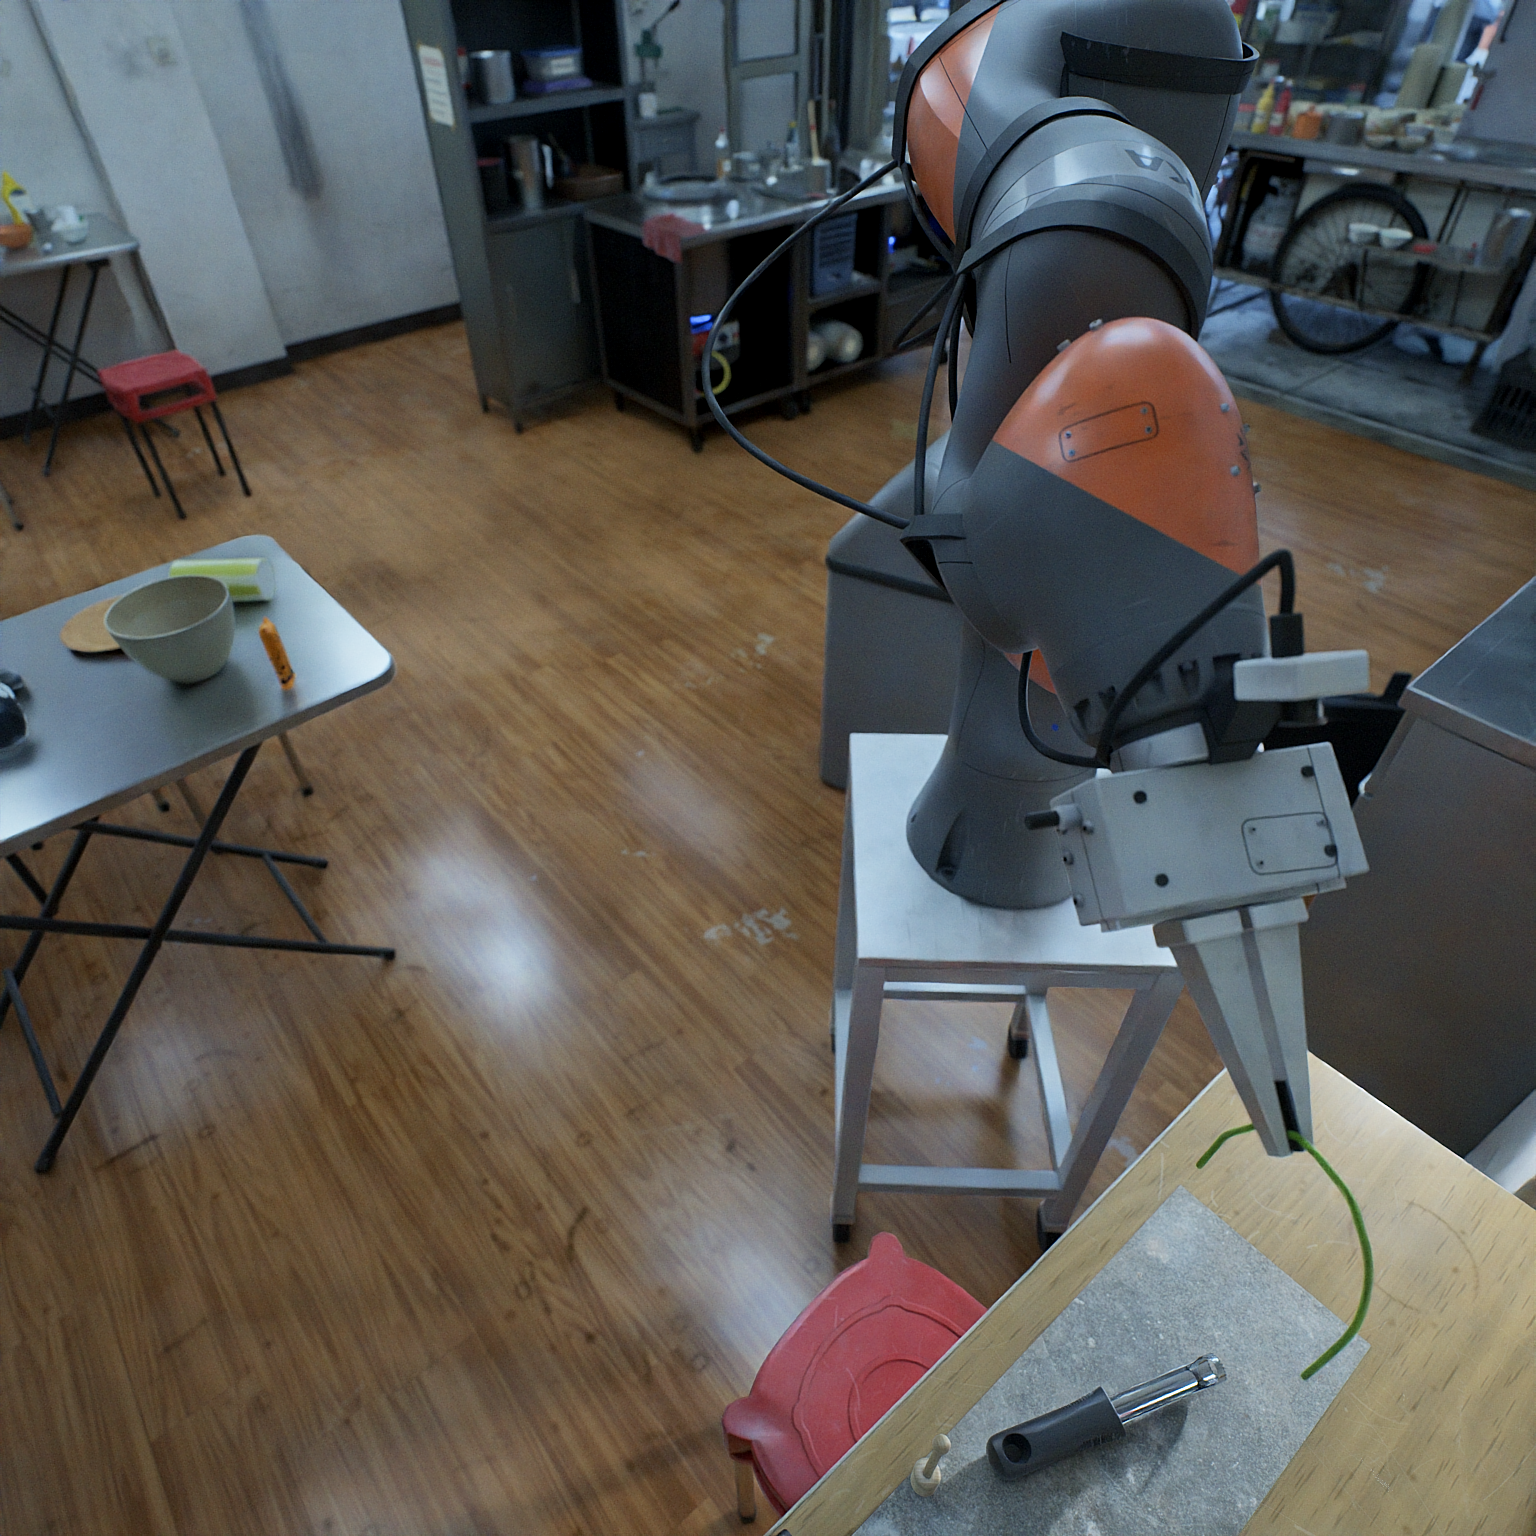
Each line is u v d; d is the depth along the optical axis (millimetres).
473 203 3478
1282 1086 446
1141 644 448
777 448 3863
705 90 5311
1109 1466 739
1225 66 629
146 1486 1394
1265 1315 814
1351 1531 706
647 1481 1386
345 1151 1766
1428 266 4022
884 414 4080
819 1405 1041
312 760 2561
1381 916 1483
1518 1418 754
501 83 3336
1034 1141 1748
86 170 3880
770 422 4047
